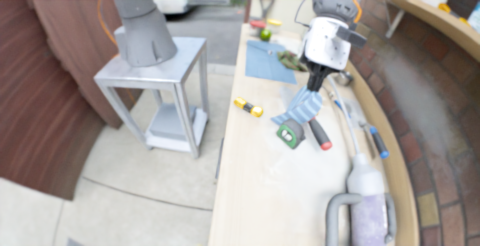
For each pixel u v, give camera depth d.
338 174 0.388
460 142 0.144
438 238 0.125
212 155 1.203
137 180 1.034
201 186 1.058
